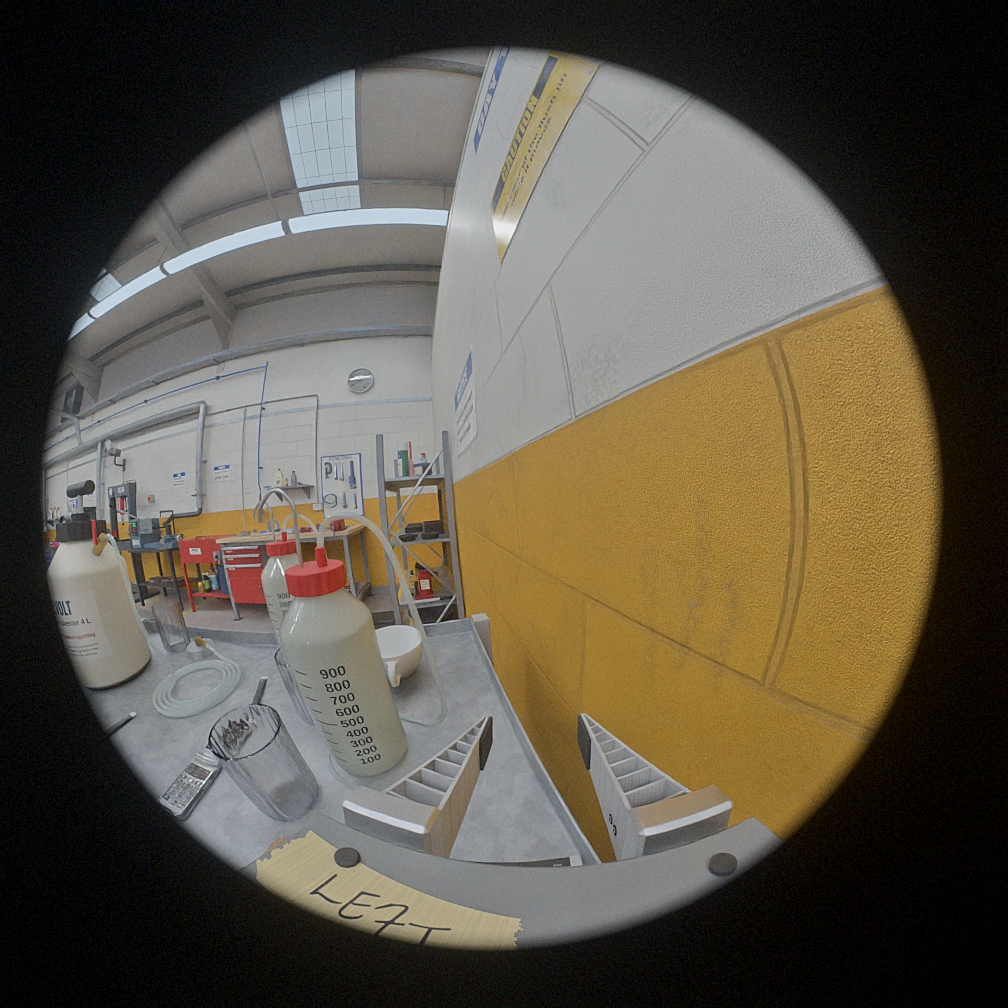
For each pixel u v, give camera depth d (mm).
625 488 197
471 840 88
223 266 1429
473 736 93
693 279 97
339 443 2727
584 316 210
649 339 146
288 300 2409
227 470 2266
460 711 245
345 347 2711
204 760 78
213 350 2081
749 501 97
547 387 306
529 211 252
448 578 1812
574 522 278
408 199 1616
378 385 2850
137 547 1350
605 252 157
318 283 2443
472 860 71
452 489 1419
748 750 64
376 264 2451
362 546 2738
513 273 350
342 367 2712
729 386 99
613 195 119
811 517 63
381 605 2468
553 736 335
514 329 382
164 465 1884
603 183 120
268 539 1862
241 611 1923
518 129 185
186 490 2040
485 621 433
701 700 110
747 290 69
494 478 580
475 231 547
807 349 51
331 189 1216
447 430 1467
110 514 1230
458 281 861
